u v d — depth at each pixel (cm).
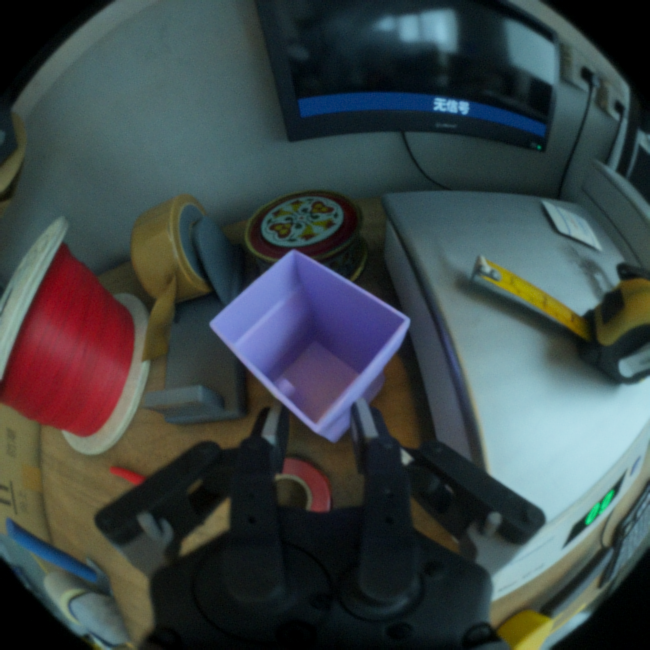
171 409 16.8
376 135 27.6
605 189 13.4
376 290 25.9
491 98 16.5
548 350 10.2
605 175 12.2
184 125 22.1
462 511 5.8
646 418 5.0
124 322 24.6
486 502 5.0
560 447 7.5
